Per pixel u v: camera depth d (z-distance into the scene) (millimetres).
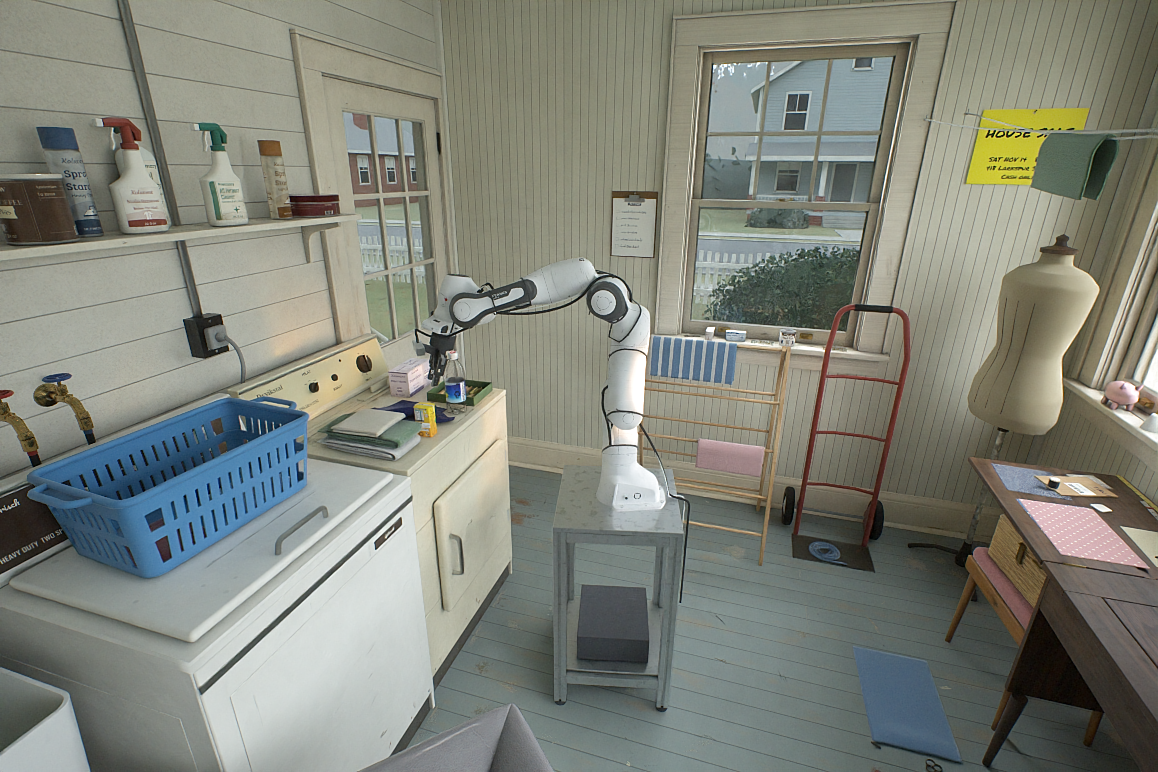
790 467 3048
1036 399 2169
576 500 1832
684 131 2618
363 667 1480
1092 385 2278
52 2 1324
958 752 1807
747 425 3038
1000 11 2169
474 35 2762
